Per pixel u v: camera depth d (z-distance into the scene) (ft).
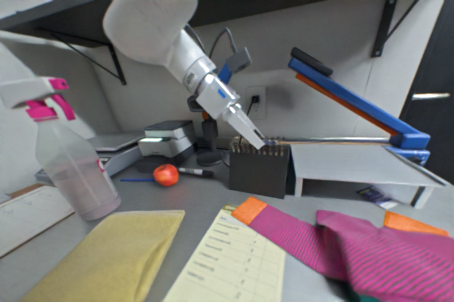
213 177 1.501
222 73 0.965
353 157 1.232
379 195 1.084
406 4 1.256
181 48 0.886
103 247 0.809
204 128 1.741
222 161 1.769
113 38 0.671
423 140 1.264
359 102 1.294
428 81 2.220
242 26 1.587
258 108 1.894
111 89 2.323
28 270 0.800
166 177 1.313
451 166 2.547
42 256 0.867
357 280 0.555
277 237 0.850
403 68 1.429
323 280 0.660
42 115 0.846
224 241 0.861
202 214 1.065
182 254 0.814
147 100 2.253
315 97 1.709
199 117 2.168
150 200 1.250
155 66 1.999
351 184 1.238
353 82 1.567
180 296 0.645
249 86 1.826
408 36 1.332
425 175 0.947
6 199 1.397
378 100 1.581
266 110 1.900
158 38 0.720
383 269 0.562
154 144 1.644
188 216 1.058
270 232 0.882
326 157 1.268
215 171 1.607
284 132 1.966
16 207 1.284
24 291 0.711
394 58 1.414
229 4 1.283
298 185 1.108
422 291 0.505
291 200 1.123
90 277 0.662
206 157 1.805
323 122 1.801
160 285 0.690
